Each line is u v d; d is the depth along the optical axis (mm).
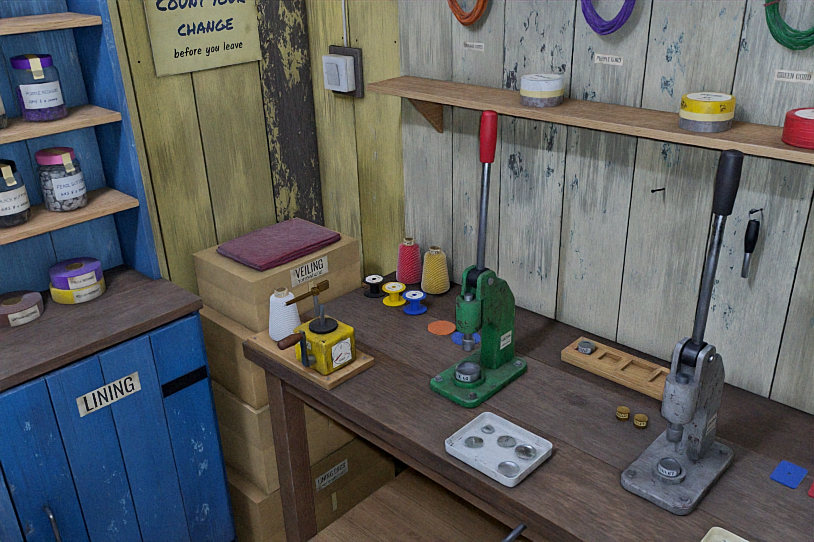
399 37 1767
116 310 1580
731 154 1011
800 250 1286
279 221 2126
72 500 1516
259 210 2062
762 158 1276
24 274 1636
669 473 1188
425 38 1712
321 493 2093
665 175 1409
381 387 1493
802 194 1251
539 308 1739
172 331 1576
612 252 1548
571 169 1551
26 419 1397
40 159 1512
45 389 1407
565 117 1365
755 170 1291
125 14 1648
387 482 2315
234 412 1914
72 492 1511
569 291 1661
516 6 1515
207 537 1815
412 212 1937
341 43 1943
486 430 1345
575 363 1536
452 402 1437
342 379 1507
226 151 1932
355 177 2084
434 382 1470
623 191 1483
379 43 1847
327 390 1490
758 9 1205
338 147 2093
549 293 1703
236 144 1948
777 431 1327
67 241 1684
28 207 1504
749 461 1257
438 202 1858
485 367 1514
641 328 1560
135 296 1638
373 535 1909
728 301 1405
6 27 1349
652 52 1349
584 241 1588
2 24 1363
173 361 1599
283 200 2116
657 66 1351
